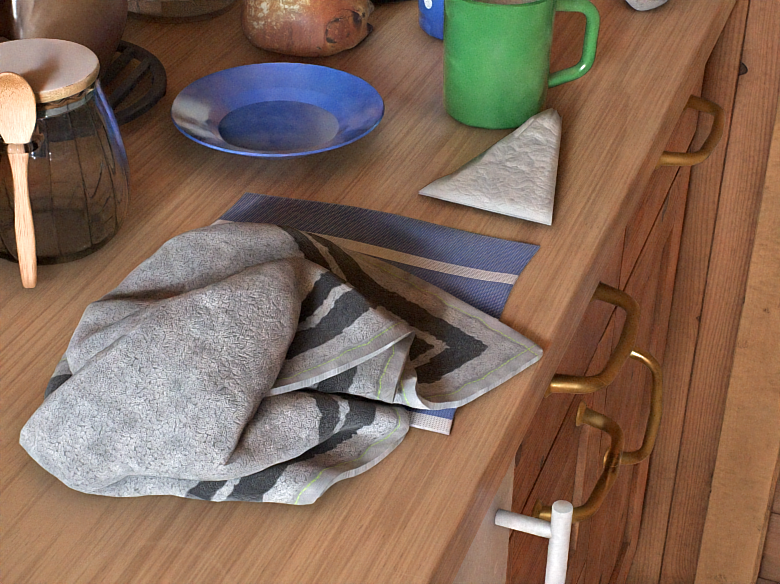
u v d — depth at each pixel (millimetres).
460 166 978
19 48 848
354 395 747
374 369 728
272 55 1131
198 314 695
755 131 1518
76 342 729
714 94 1513
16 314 818
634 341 1017
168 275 788
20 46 851
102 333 723
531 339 804
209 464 655
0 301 830
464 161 984
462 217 919
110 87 1077
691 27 1191
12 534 665
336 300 756
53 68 825
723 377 1687
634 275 1284
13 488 692
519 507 981
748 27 1464
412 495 691
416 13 1209
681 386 1715
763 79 1486
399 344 752
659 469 1789
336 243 859
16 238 824
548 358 803
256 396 678
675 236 1518
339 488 695
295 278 741
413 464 711
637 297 1333
